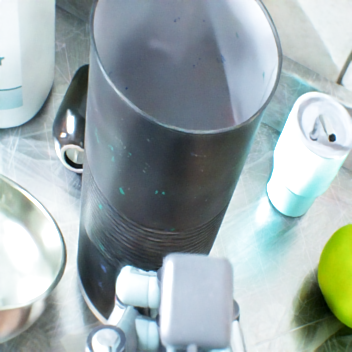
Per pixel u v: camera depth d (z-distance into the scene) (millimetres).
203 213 315
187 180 285
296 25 481
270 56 305
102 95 276
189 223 317
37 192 459
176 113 401
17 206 419
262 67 316
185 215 310
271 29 302
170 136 262
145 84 381
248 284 457
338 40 474
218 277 136
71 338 410
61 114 445
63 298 422
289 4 472
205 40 350
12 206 420
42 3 419
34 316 345
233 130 264
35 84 462
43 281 393
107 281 378
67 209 457
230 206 488
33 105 475
